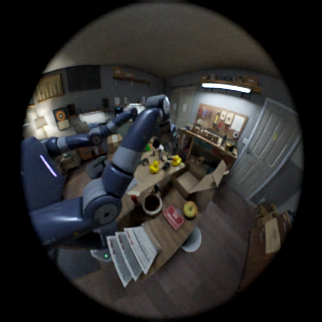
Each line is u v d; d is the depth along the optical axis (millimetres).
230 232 684
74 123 1133
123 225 228
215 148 1147
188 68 1202
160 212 298
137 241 134
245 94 688
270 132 521
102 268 308
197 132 1433
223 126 1269
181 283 315
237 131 1047
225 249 520
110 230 526
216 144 1148
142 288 261
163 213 282
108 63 904
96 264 312
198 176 462
